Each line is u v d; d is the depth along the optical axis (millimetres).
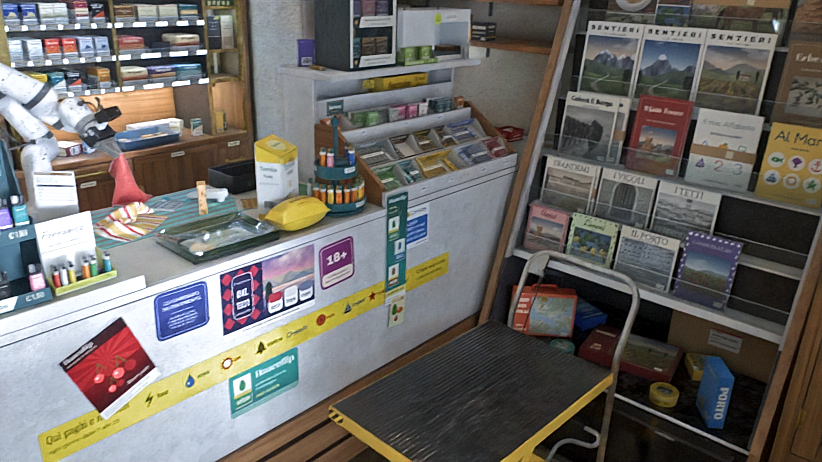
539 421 1726
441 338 2520
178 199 2121
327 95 2395
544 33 2974
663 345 2520
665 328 2727
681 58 2284
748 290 2125
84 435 1506
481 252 2604
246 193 2203
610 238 2386
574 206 2506
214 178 2234
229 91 3691
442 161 2416
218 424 1803
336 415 1746
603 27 2450
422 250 2304
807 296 1948
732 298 2165
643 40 2360
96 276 1462
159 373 1614
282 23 3330
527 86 3100
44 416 1423
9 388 1351
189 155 3436
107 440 1555
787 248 2086
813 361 1807
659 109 2310
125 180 2042
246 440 1899
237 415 1846
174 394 1665
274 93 3515
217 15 3587
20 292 1406
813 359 1806
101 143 2012
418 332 2417
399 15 2397
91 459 1536
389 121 2389
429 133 2481
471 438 1654
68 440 1479
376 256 2124
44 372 1398
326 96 2393
